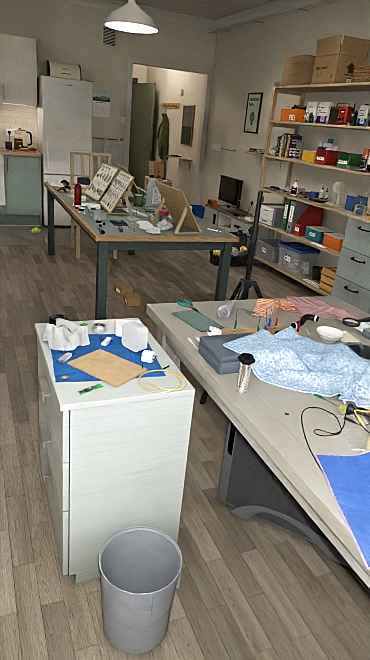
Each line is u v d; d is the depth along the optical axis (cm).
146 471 155.0
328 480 107.0
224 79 680.8
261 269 558.9
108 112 679.2
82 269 492.5
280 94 562.2
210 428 256.0
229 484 199.4
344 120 436.6
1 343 323.3
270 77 578.4
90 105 607.2
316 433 123.8
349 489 105.1
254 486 193.7
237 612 160.2
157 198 428.4
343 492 104.0
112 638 144.8
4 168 605.7
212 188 735.8
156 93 925.8
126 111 686.5
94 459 145.7
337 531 97.4
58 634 147.8
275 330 181.9
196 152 760.5
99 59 650.3
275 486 188.9
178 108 830.2
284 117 510.0
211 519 197.0
